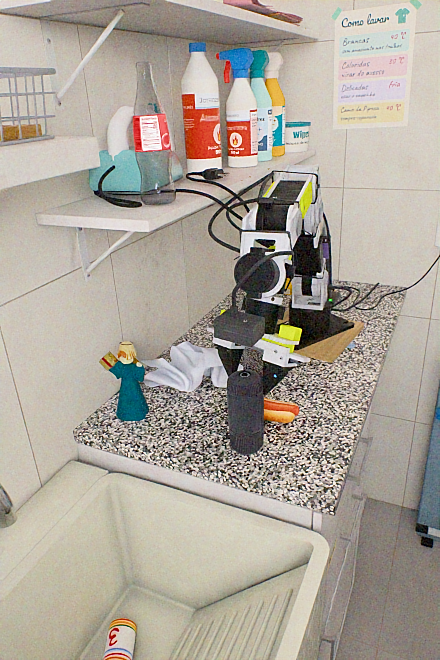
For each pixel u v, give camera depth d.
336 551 1.044
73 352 0.954
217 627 0.835
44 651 0.808
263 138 1.246
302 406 1.019
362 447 1.222
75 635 0.880
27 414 0.866
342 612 1.368
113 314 1.054
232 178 1.048
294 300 1.243
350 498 1.141
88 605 0.905
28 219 0.806
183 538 0.902
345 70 1.409
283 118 1.327
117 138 0.845
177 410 1.027
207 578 0.919
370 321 1.369
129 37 0.972
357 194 1.535
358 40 1.366
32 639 0.778
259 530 0.812
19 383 0.839
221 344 0.868
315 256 1.102
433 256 1.517
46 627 0.806
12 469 0.852
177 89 1.156
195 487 0.900
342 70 1.412
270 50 1.469
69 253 0.905
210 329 0.898
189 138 1.088
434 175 1.425
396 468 1.885
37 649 0.792
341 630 1.386
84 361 0.988
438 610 1.556
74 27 0.837
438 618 1.532
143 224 0.738
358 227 1.575
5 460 0.835
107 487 0.914
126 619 0.912
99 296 1.002
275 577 0.827
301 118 1.512
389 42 1.338
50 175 0.597
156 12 0.786
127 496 0.922
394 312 1.415
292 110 1.513
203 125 1.067
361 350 1.222
